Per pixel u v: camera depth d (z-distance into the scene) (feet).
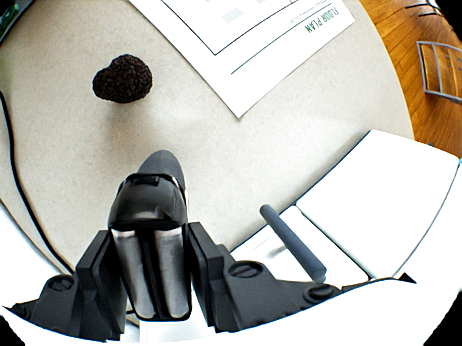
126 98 0.533
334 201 0.686
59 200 0.659
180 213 0.220
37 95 0.542
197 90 0.672
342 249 0.546
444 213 0.334
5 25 0.291
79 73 0.569
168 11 0.575
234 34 0.639
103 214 0.711
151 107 0.656
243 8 0.617
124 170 0.689
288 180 0.826
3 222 0.573
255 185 0.801
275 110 0.741
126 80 0.511
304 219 0.715
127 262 0.203
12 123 0.532
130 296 0.234
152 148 0.691
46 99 0.558
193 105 0.682
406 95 4.079
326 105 0.777
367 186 0.629
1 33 0.305
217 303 0.183
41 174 0.618
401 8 3.387
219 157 0.745
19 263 0.545
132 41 0.583
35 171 0.608
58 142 0.610
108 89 0.501
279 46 0.680
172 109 0.672
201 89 0.673
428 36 3.863
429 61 3.826
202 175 0.750
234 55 0.660
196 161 0.733
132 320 0.879
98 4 0.508
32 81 0.520
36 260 0.670
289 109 0.751
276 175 0.809
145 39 0.591
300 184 0.843
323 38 0.700
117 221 0.192
